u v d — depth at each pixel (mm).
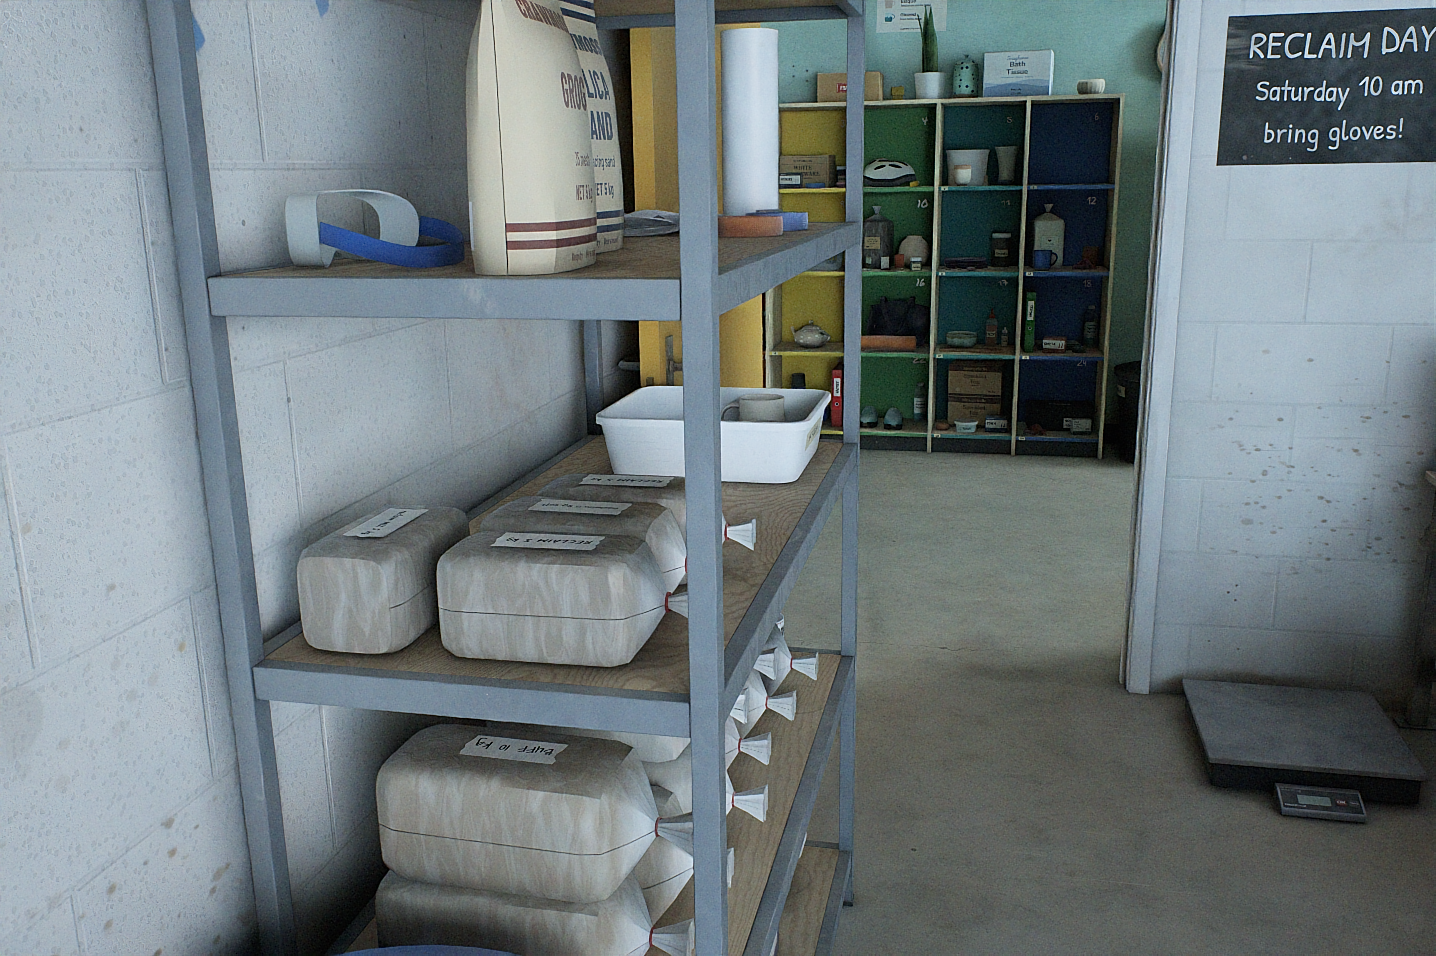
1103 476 5616
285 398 1328
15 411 962
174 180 1093
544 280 1039
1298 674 3209
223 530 1171
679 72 969
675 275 1055
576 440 2262
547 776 1246
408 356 1602
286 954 1288
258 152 1262
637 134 2218
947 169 6142
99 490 1057
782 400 2033
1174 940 2250
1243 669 3238
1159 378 3096
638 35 2175
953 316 6311
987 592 4110
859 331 2099
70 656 1031
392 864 1294
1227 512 3150
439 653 1233
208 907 1231
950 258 6132
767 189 1953
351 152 1442
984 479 5599
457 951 1149
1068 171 6015
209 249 1116
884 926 2307
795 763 1842
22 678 980
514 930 1269
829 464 1996
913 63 6067
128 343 1085
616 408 1998
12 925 981
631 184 2533
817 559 4490
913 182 5909
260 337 1279
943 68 6041
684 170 987
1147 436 3141
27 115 962
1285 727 2901
